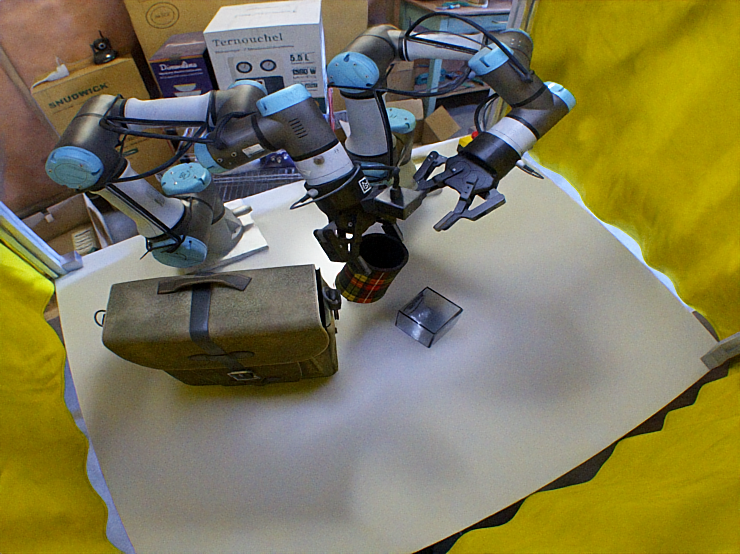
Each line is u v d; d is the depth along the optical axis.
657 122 0.670
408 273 0.849
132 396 0.696
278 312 0.486
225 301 0.494
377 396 0.706
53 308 1.688
